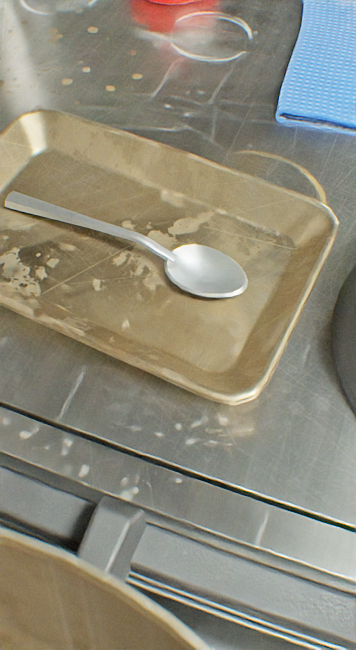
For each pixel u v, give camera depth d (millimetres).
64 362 313
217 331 318
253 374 292
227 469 285
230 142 393
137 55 441
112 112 408
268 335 306
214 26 460
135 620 189
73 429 296
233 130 399
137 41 450
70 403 302
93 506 279
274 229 351
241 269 327
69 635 207
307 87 409
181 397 303
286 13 470
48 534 277
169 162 363
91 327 311
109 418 298
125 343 305
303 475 283
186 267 335
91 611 197
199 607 273
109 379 308
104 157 376
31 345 318
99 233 351
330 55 427
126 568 263
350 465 285
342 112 396
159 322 321
